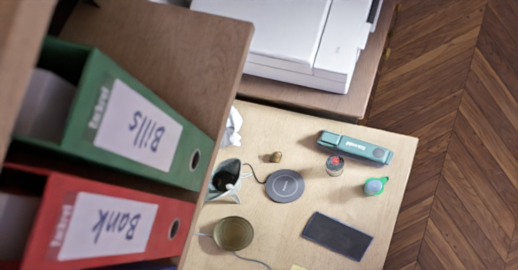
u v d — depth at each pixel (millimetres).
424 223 1885
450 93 1917
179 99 624
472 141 1906
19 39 235
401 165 1148
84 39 629
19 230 330
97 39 629
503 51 1928
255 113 1155
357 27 963
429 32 1932
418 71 1923
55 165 619
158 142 442
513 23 1935
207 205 1142
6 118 242
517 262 1877
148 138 419
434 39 1930
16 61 238
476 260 1877
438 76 1921
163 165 471
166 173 486
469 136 1907
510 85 1920
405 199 1891
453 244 1881
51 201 304
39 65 389
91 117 322
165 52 628
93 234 370
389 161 1113
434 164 1900
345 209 1142
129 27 630
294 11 942
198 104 624
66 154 386
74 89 346
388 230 1139
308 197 1143
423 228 1884
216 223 1110
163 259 612
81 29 630
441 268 1875
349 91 1103
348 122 1207
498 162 1901
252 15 941
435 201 1891
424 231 1885
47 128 329
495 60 1926
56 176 302
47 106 323
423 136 1906
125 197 408
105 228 387
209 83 626
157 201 482
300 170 1147
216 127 622
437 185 1896
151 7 632
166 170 483
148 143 422
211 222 1139
